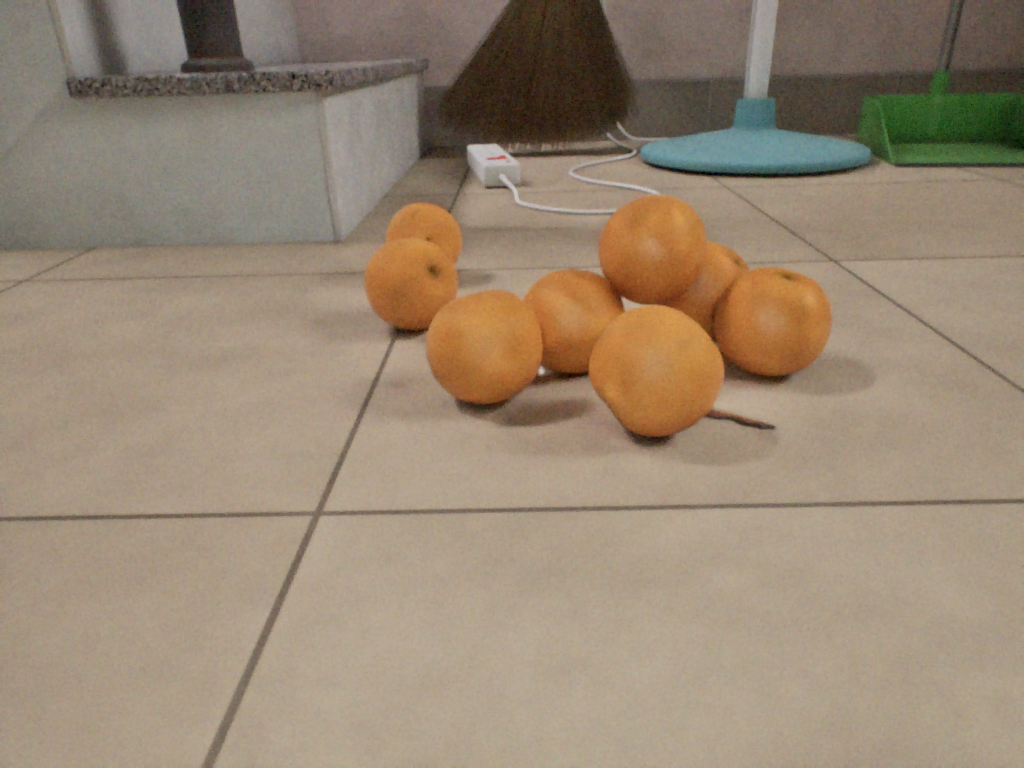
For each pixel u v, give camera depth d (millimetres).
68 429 417
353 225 866
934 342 497
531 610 272
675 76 1528
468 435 397
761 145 1154
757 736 220
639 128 1567
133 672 250
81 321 589
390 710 233
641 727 224
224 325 570
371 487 352
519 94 1344
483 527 320
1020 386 432
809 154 1116
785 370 434
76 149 773
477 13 1479
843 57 1508
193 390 461
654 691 237
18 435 412
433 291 513
